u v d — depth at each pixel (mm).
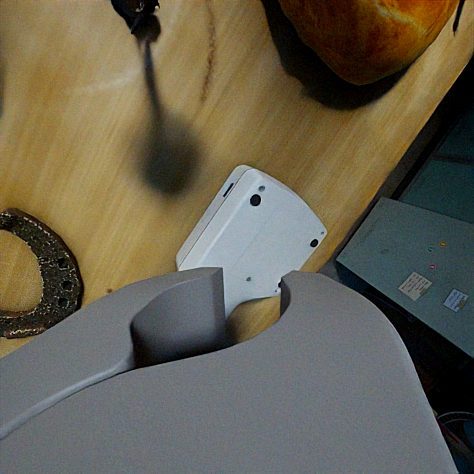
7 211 147
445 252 973
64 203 167
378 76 188
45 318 192
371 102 233
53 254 172
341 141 241
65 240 179
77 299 198
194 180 199
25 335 186
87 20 128
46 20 121
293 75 190
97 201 176
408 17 157
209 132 186
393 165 290
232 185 195
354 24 144
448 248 969
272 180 185
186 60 157
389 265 1154
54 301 189
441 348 1364
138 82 152
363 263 1278
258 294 230
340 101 219
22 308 189
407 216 1175
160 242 213
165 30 144
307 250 229
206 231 192
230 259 196
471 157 1135
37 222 161
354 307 50
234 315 299
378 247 1242
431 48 232
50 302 188
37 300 191
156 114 165
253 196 175
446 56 244
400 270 1100
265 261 213
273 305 321
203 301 83
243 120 192
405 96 247
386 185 1422
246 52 169
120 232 194
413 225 1132
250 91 183
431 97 264
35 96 134
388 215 1266
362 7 139
